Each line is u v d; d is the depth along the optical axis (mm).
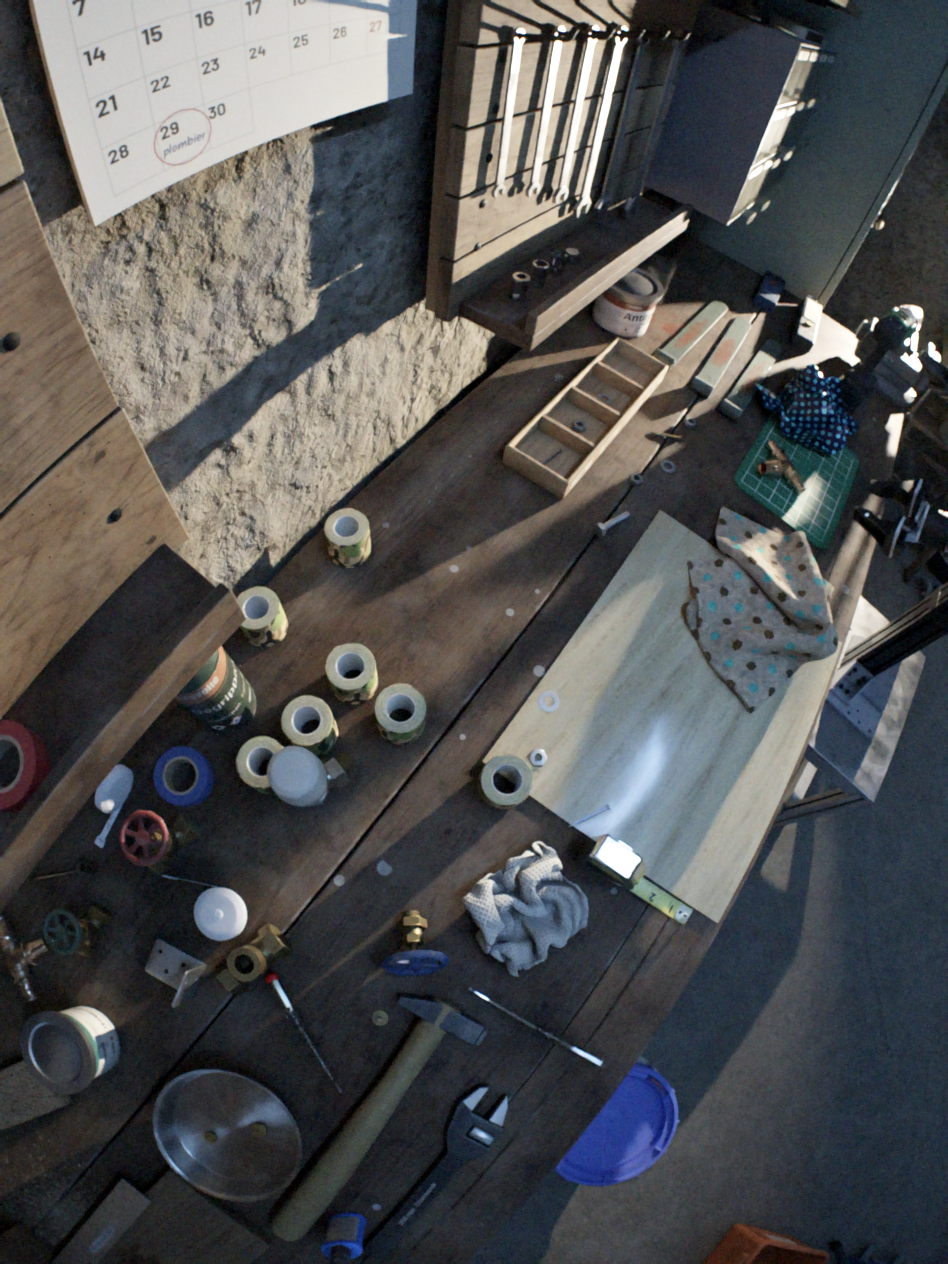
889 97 629
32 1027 378
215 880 532
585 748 625
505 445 789
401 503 733
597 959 536
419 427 783
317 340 512
